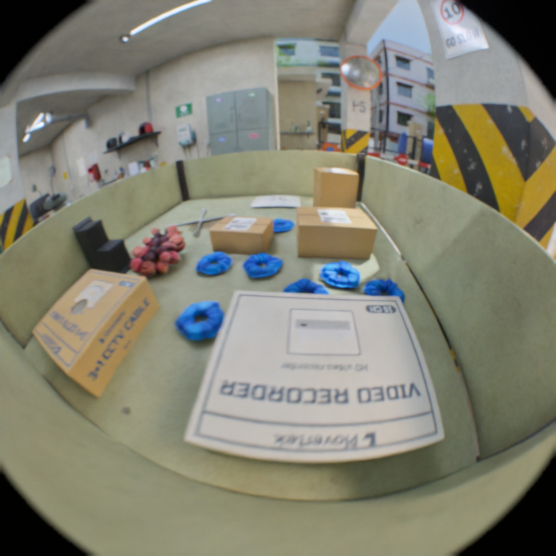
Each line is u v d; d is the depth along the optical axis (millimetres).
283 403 234
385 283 512
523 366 118
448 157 413
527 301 138
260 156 1186
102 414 250
